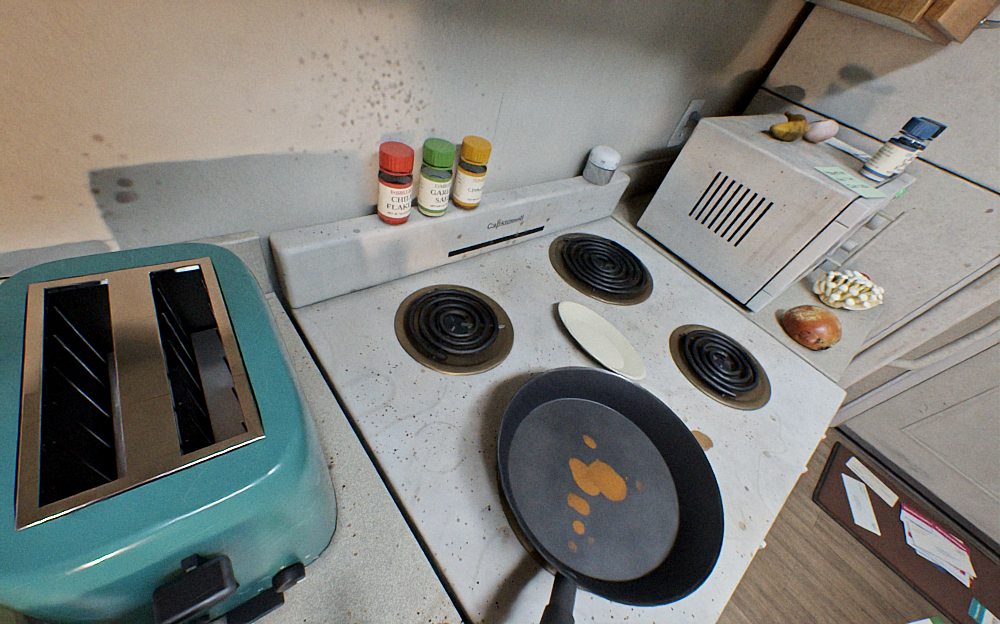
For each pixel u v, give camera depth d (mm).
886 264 927
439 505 402
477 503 412
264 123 404
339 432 429
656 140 939
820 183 626
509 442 442
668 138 970
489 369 535
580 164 812
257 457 217
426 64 465
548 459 445
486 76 527
